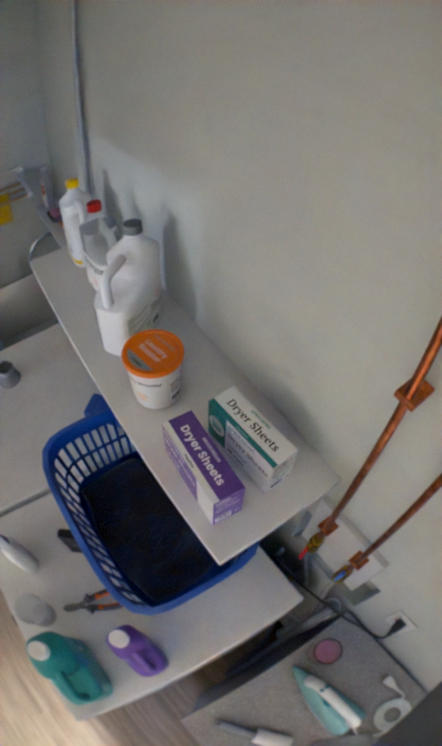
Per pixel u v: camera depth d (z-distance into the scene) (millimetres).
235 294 880
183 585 994
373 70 371
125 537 1098
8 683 1405
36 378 1503
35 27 1236
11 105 1464
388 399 619
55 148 1620
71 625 927
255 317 853
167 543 1088
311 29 399
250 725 801
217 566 1076
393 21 306
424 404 555
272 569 1076
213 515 717
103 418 1115
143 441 872
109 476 1196
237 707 843
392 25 310
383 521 753
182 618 972
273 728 792
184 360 1024
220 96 617
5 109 1460
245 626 960
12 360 1559
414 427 590
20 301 2178
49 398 1445
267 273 753
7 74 1336
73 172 1514
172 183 894
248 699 861
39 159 1757
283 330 789
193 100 682
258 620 972
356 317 609
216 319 1004
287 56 458
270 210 665
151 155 916
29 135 1633
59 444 1057
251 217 716
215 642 927
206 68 604
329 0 347
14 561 921
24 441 1319
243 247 779
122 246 920
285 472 787
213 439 882
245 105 582
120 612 971
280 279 728
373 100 398
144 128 883
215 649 913
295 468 839
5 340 2253
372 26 331
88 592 1002
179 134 777
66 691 630
